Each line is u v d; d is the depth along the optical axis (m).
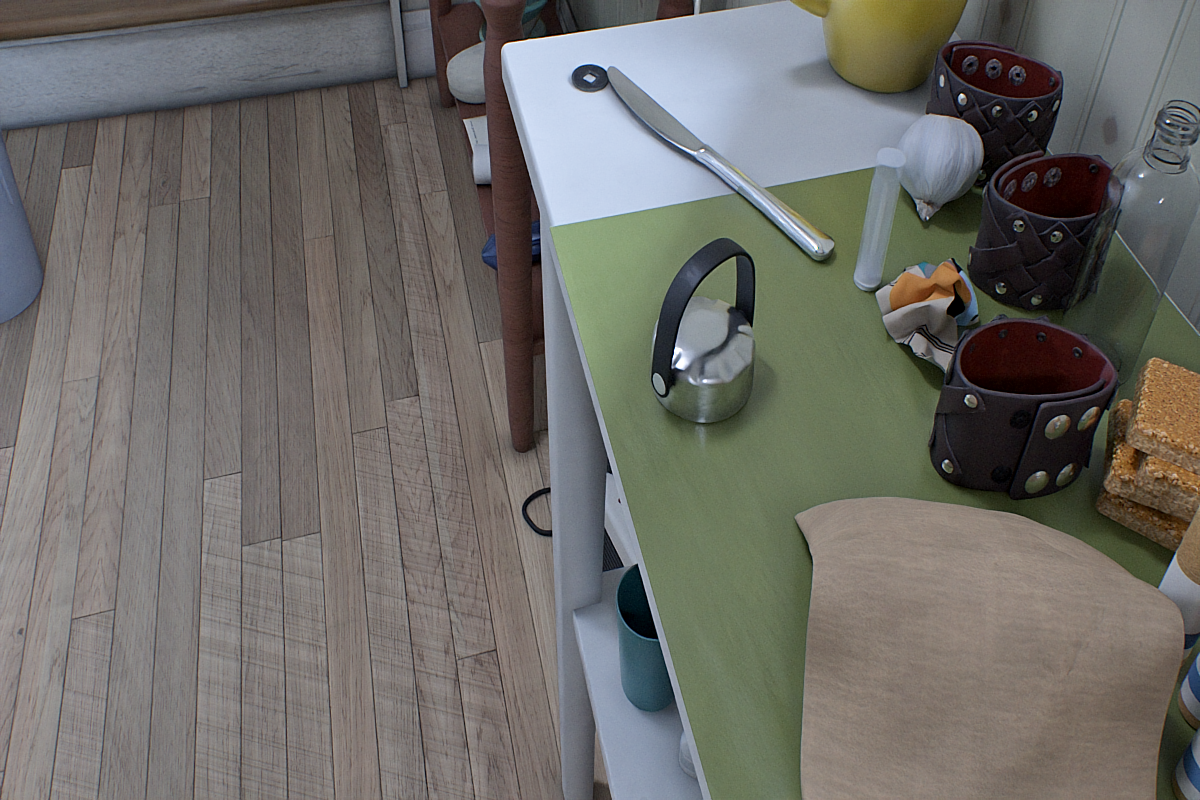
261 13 2.155
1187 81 0.609
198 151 2.138
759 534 0.509
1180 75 0.613
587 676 1.025
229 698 1.395
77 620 1.468
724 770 0.436
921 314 0.585
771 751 0.441
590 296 0.614
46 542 1.547
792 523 0.514
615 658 1.035
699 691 0.457
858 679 0.418
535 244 1.631
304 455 1.651
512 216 1.394
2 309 1.814
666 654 0.485
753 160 0.699
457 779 1.327
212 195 2.051
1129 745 0.414
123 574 1.513
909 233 0.651
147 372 1.758
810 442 0.546
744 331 0.558
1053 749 0.409
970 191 0.677
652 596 0.500
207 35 2.166
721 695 0.456
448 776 1.330
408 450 1.659
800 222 0.641
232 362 1.774
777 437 0.548
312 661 1.429
